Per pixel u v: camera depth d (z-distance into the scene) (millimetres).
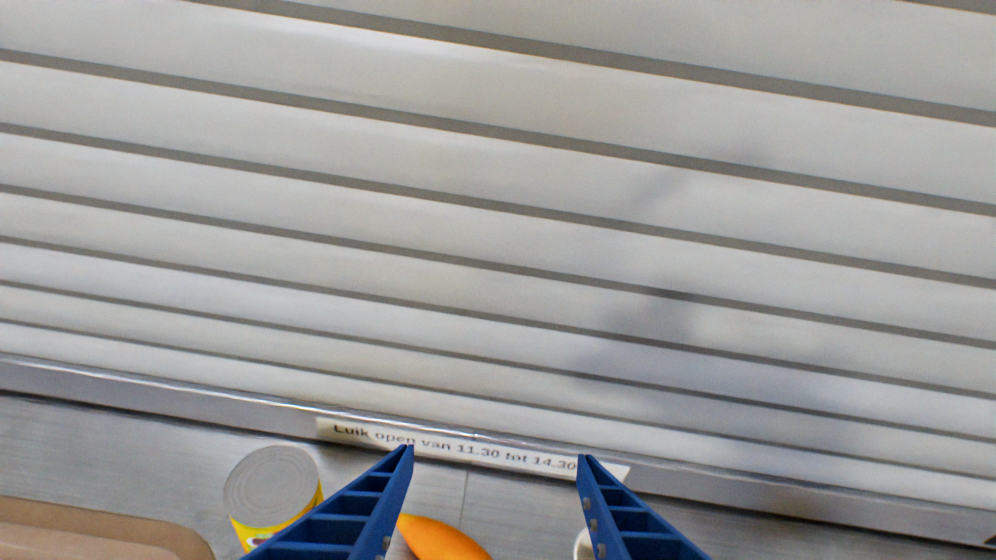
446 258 410
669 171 341
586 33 292
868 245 358
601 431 523
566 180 350
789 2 273
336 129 345
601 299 414
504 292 419
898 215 342
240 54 319
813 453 516
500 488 572
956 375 425
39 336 522
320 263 420
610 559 111
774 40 284
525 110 323
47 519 456
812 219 349
